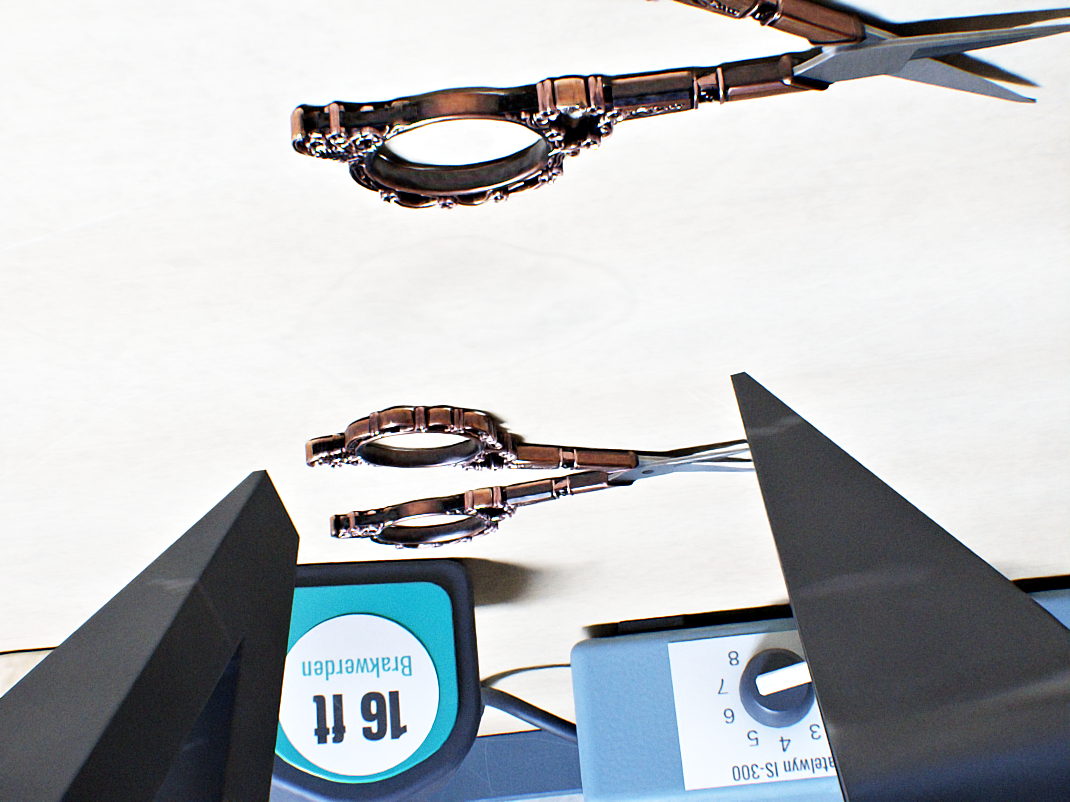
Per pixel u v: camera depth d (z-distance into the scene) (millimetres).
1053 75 283
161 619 158
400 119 269
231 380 372
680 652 598
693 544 525
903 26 265
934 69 272
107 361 357
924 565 133
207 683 162
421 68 264
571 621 603
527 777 781
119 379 366
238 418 393
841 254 340
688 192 309
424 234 315
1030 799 102
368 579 506
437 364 374
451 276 333
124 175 286
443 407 398
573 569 540
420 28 254
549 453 427
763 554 543
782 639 596
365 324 350
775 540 142
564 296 346
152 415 387
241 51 255
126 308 334
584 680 598
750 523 509
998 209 328
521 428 416
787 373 397
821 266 344
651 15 256
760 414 161
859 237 333
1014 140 303
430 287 337
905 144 300
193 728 167
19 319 334
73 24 246
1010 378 414
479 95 269
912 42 262
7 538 459
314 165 288
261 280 327
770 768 581
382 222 309
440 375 380
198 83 262
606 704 594
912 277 353
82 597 518
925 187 316
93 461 411
